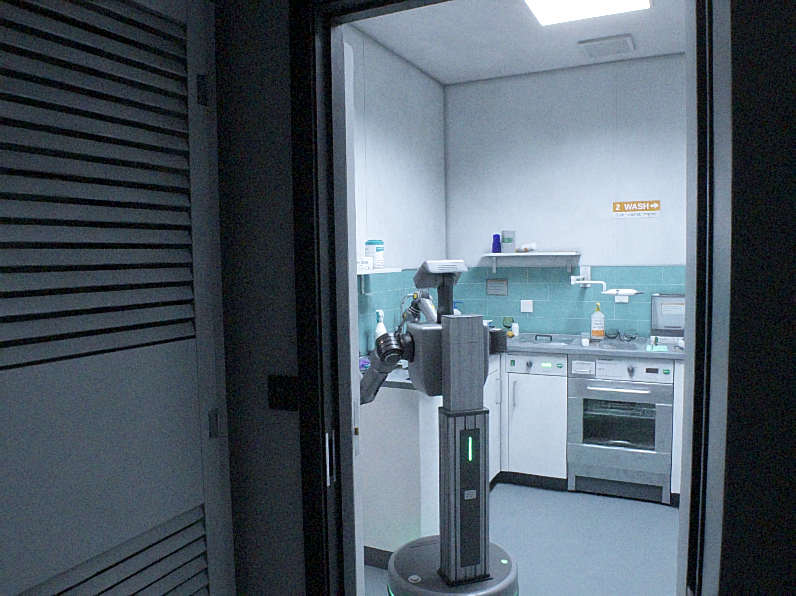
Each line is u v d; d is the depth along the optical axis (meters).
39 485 1.055
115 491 1.202
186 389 1.375
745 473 0.311
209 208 1.462
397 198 3.806
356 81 3.326
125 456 1.224
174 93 1.440
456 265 2.364
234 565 1.555
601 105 3.994
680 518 1.012
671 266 3.867
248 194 1.506
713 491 0.379
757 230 0.302
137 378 1.251
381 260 3.281
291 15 1.398
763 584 0.311
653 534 3.118
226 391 1.584
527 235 4.280
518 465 3.807
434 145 4.329
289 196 1.451
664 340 3.704
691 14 0.763
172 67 1.324
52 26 1.065
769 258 0.300
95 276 1.166
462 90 4.417
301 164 1.414
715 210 0.408
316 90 1.397
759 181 0.300
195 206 1.392
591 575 2.733
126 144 1.525
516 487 3.831
